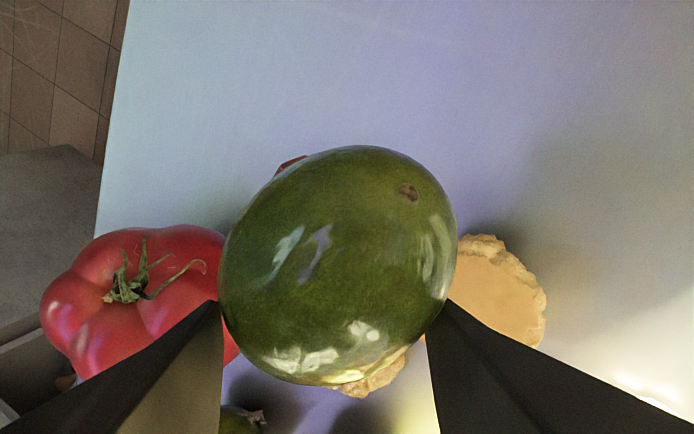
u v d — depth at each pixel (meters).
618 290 0.198
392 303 0.088
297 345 0.096
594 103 0.179
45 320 0.222
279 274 0.089
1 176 1.372
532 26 0.178
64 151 1.576
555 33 0.176
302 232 0.086
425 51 0.197
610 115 0.178
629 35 0.167
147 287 0.224
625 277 0.196
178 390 0.092
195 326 0.105
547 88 0.184
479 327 0.099
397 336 0.095
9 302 1.077
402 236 0.084
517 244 0.209
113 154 0.288
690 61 0.162
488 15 0.183
